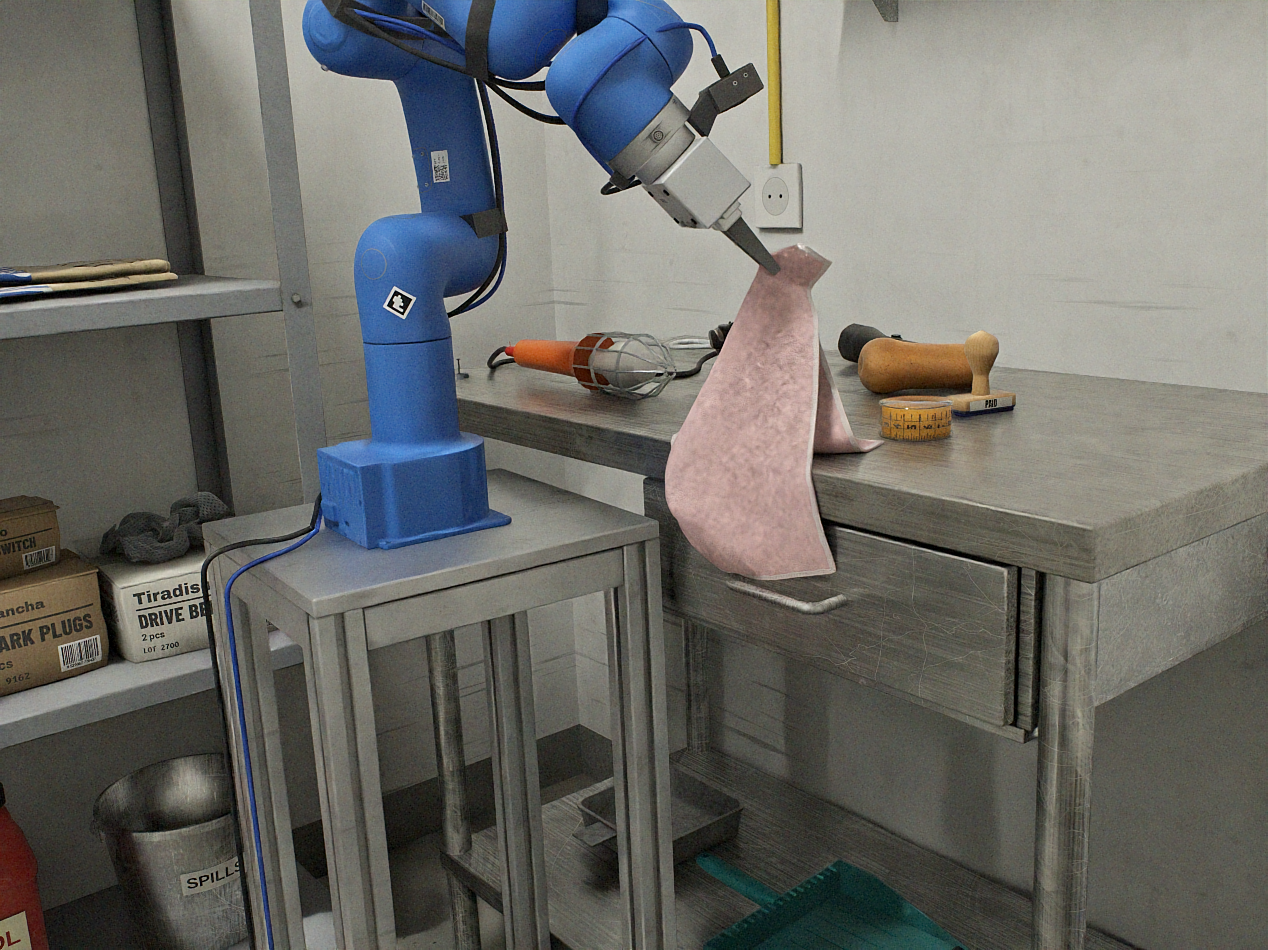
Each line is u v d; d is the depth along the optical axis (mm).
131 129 1668
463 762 1672
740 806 1692
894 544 940
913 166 1497
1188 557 1003
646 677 1170
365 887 1036
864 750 1742
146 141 1682
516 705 1409
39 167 1605
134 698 1405
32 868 1491
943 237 1481
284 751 1950
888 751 1706
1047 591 860
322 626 968
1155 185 1266
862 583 974
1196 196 1235
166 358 1743
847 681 1744
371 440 1181
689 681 1928
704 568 1124
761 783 1848
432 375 1108
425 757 2117
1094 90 1299
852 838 1684
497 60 996
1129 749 1408
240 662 1209
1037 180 1370
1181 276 1262
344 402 1922
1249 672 1281
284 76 1399
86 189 1644
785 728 1865
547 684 2257
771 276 1046
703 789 1766
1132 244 1297
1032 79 1353
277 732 1243
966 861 1631
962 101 1427
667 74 987
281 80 1397
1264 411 1125
